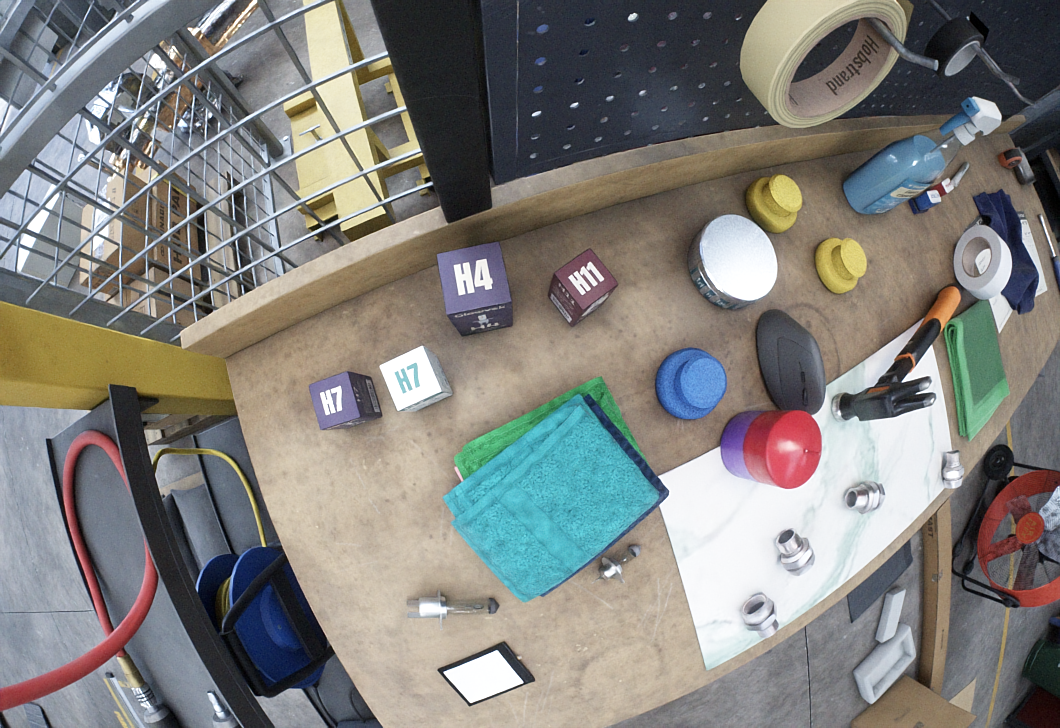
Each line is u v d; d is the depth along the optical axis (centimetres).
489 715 37.4
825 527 39.4
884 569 120.8
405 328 42.6
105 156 147.5
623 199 43.0
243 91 148.0
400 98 129.2
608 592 39.4
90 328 29.9
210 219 124.9
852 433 40.7
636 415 41.5
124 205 25.3
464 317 34.8
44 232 107.7
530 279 43.1
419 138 22.7
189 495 108.5
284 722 114.7
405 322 42.6
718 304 41.9
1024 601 67.4
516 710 37.5
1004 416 40.6
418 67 16.9
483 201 33.6
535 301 42.8
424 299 42.9
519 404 41.7
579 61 19.8
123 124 18.1
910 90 27.1
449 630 38.9
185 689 27.7
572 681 38.0
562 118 25.3
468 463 39.3
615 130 28.6
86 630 114.9
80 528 29.8
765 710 114.6
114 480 30.7
